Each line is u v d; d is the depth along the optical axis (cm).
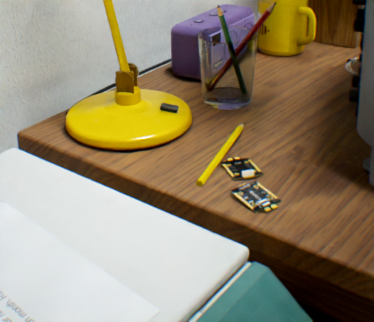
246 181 60.5
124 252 44.5
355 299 55.2
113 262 43.4
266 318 40.7
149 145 67.5
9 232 47.4
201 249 44.5
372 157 56.9
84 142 68.8
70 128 71.0
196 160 65.1
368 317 54.8
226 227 55.2
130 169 63.7
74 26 83.0
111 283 41.2
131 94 72.2
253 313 40.5
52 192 52.9
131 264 43.1
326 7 100.9
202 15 91.6
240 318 39.8
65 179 55.0
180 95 83.0
